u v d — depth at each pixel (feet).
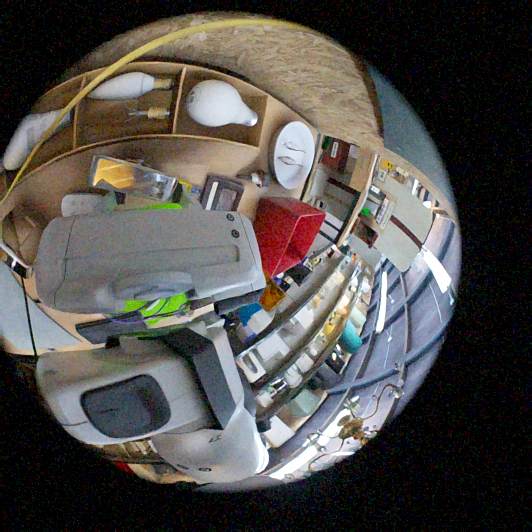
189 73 0.241
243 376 0.400
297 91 0.350
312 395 3.994
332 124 0.547
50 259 0.169
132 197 0.510
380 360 3.228
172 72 0.218
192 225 0.375
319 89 0.250
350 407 0.427
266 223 0.903
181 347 0.166
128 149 0.384
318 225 0.997
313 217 1.015
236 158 0.650
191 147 0.512
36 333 0.336
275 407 4.305
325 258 17.066
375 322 6.680
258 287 0.433
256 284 0.435
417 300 2.688
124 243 0.279
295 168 0.895
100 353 0.175
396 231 2.592
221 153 0.596
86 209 0.384
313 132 0.751
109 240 0.264
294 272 8.853
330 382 4.510
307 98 0.380
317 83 0.214
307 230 1.095
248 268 0.389
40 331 0.373
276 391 4.840
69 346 0.660
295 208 0.790
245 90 0.371
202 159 0.572
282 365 6.687
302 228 1.130
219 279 0.340
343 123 0.443
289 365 5.502
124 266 0.267
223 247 0.397
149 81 0.188
